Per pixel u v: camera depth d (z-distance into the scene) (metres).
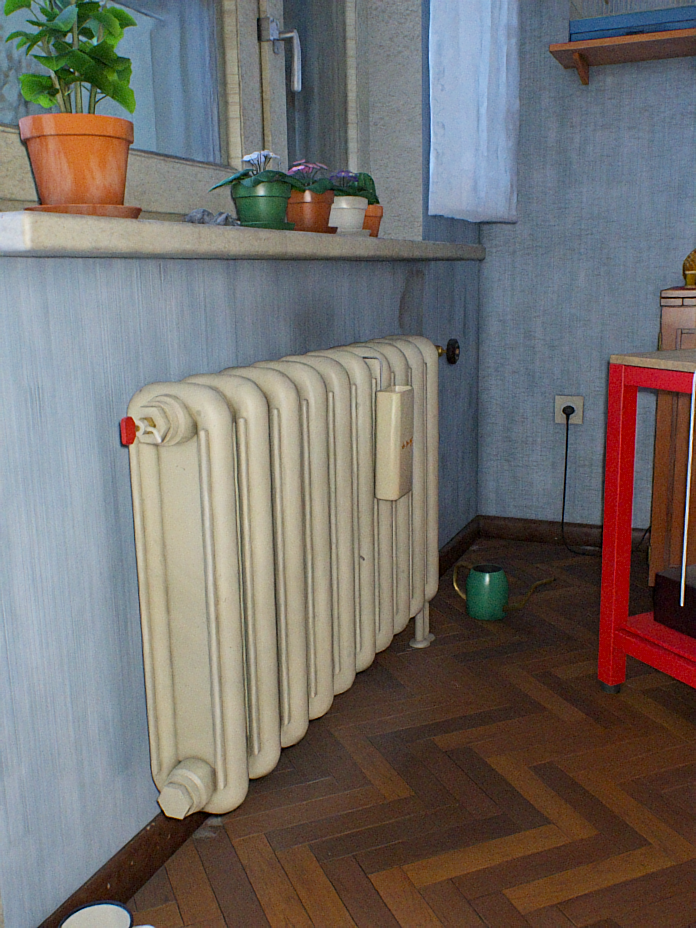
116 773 1.235
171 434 1.080
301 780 1.545
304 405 1.339
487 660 2.005
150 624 1.186
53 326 1.068
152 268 1.240
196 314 1.347
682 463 2.214
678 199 2.527
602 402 2.714
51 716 1.107
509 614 2.270
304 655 1.347
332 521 1.464
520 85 2.629
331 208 1.691
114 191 1.028
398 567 1.757
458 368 2.633
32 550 1.059
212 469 1.104
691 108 2.471
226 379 1.187
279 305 1.588
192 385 1.106
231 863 1.331
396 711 1.780
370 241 1.557
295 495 1.291
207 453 1.095
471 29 1.688
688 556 2.252
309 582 1.395
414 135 2.224
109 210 1.006
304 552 1.402
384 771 1.568
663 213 2.549
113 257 1.162
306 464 1.357
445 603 2.354
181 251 1.040
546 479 2.825
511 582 2.502
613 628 1.801
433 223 2.342
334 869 1.313
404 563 1.757
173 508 1.157
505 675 1.929
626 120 2.539
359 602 1.585
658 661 1.698
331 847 1.363
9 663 1.036
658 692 1.838
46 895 1.118
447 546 2.613
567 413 2.724
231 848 1.366
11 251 0.833
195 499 1.142
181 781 1.179
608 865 1.309
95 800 1.196
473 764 1.584
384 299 2.053
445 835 1.386
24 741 1.066
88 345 1.128
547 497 2.835
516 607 2.209
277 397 1.260
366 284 1.950
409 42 2.186
